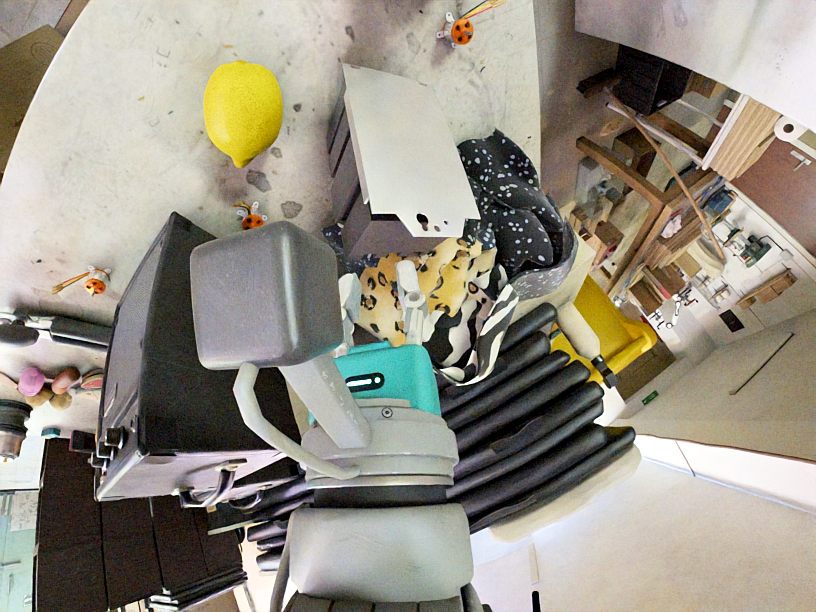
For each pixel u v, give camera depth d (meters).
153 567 0.468
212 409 0.178
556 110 1.150
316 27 0.169
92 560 0.352
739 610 0.463
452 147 0.219
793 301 1.600
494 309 0.323
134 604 0.872
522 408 0.528
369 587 0.063
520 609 1.386
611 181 1.768
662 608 0.734
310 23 0.164
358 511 0.071
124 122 0.152
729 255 2.296
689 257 1.597
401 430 0.087
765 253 1.685
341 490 0.080
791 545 0.492
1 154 0.201
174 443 0.135
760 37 0.265
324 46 0.187
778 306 1.811
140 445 0.115
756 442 0.889
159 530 0.555
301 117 0.239
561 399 0.516
